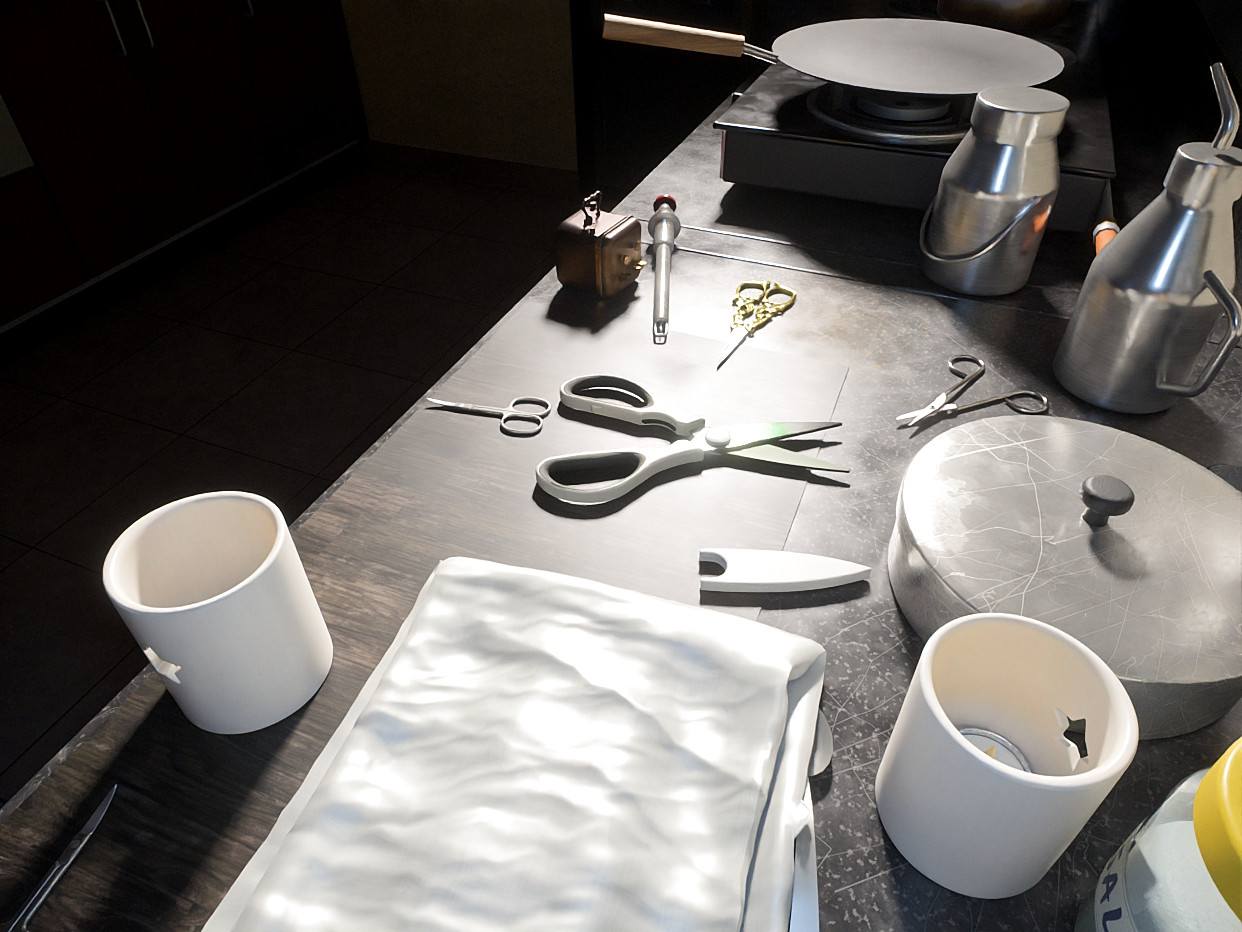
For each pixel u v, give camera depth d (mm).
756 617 439
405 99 3068
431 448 551
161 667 369
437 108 3038
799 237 794
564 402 582
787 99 874
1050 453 457
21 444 1933
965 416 574
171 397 2073
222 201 2645
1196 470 447
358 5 2910
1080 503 424
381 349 2235
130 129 2297
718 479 524
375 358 2201
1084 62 970
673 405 586
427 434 563
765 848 330
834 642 427
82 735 390
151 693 406
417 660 403
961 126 783
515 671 396
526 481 525
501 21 2741
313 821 340
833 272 739
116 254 2349
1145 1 1560
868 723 391
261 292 2487
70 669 1445
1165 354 537
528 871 320
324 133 2988
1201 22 1145
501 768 353
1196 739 383
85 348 2254
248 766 376
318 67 2885
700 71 4247
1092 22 1119
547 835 330
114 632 1506
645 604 419
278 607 363
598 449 549
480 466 536
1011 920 324
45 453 1906
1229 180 483
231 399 2063
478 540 485
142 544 370
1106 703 304
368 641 429
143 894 334
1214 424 564
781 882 315
